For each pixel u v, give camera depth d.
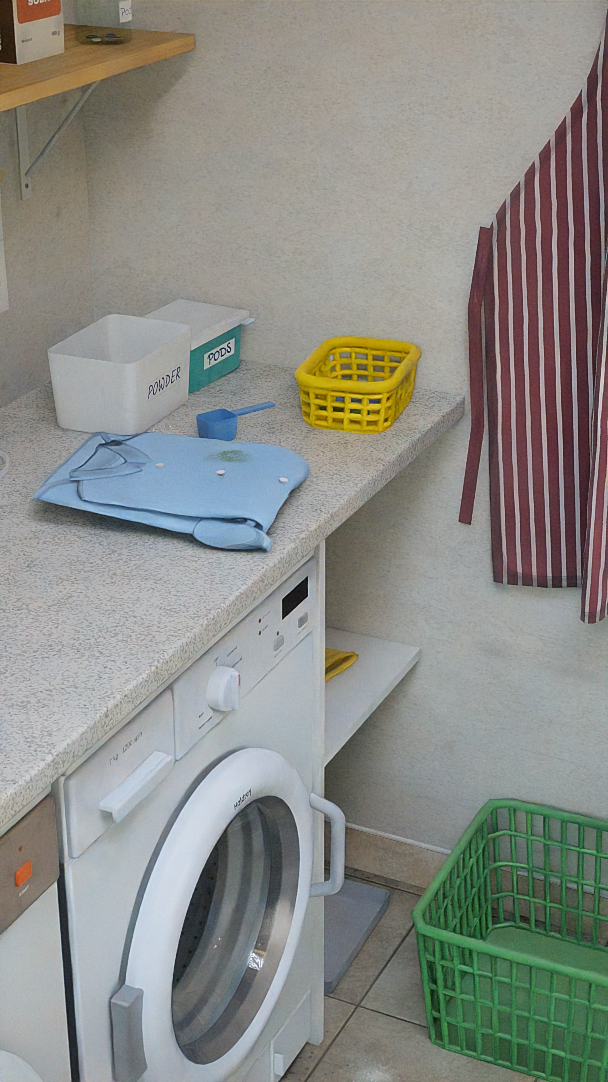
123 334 2.623
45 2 2.351
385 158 2.545
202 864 2.067
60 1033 1.929
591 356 2.498
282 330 2.733
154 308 2.822
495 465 2.637
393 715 2.926
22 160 2.611
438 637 2.827
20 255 2.659
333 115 2.555
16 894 1.777
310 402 2.495
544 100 2.408
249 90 2.599
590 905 2.888
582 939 2.901
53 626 1.973
